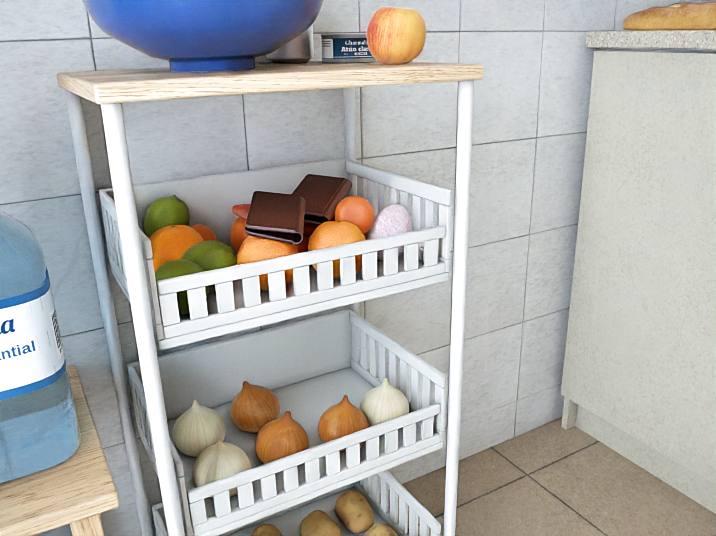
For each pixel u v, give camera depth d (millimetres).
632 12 1285
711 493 1227
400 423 857
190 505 726
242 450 823
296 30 680
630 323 1268
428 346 1261
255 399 920
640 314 1243
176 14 594
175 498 696
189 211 894
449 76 712
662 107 1117
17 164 802
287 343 1041
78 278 882
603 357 1346
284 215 769
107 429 968
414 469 1344
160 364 938
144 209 861
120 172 569
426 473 1367
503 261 1299
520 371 1428
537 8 1157
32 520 603
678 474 1288
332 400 1020
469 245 1239
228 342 986
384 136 1070
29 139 801
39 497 632
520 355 1414
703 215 1088
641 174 1181
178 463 702
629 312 1265
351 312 1083
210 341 1015
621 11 1268
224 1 593
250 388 929
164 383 950
